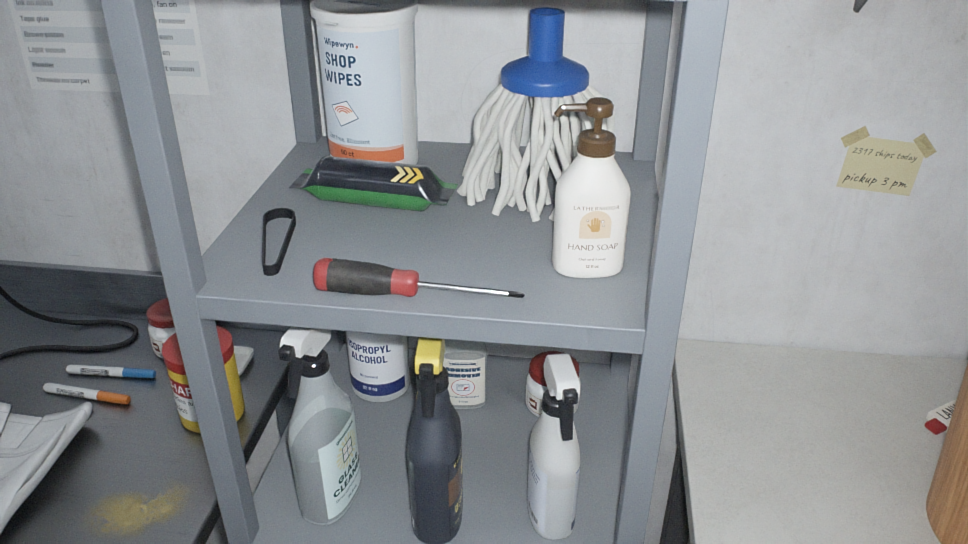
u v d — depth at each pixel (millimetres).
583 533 981
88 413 1079
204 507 987
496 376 1242
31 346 1253
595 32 1012
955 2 935
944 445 892
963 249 1097
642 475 820
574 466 917
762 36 987
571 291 786
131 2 630
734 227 1126
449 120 1098
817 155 1056
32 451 1041
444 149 1087
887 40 969
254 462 1499
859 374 1151
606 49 1021
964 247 1095
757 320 1199
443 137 1112
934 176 1049
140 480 1024
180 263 756
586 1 993
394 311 756
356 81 938
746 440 1035
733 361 1178
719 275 1168
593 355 1271
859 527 910
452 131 1106
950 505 864
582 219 769
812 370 1159
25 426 1101
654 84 1004
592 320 744
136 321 1328
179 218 733
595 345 746
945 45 962
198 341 804
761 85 1018
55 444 1004
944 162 1037
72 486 1012
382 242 868
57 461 1050
